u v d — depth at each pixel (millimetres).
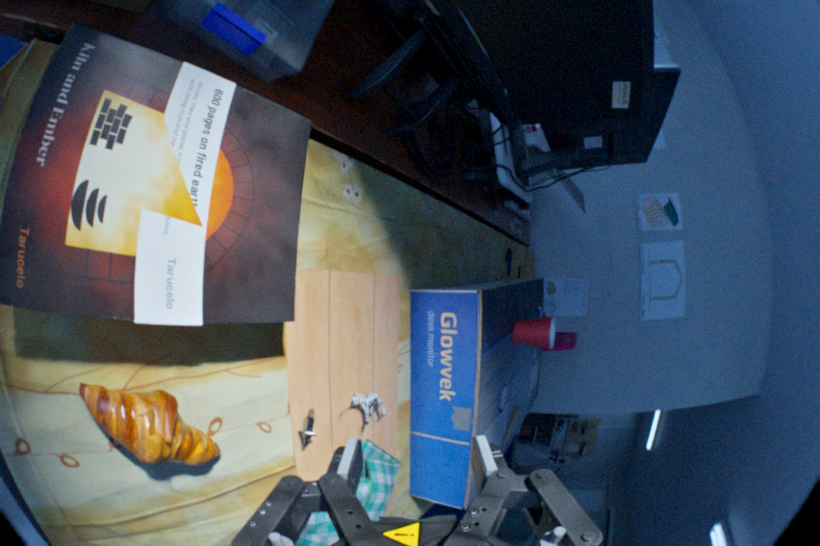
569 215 1668
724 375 942
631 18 257
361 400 430
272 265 292
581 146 813
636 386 1286
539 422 4516
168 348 229
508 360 667
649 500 1906
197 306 221
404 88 602
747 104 866
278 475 302
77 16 112
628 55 321
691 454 1400
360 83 440
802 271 507
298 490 105
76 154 130
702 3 888
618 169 1517
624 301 1425
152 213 191
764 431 518
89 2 117
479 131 984
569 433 4403
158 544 132
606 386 1391
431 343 556
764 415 582
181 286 210
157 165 194
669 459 1879
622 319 1415
